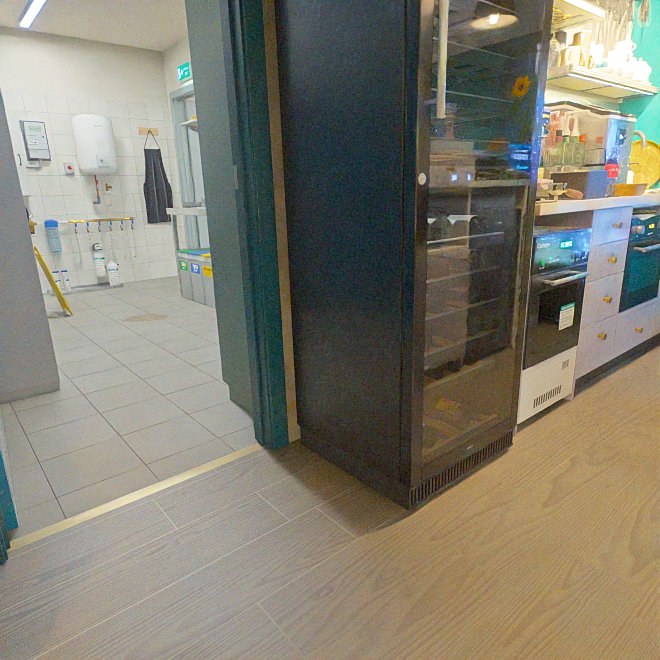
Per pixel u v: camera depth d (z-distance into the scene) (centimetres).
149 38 508.4
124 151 549.8
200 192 594.9
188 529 147.0
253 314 178.5
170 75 551.1
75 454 192.6
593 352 230.1
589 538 138.1
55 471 181.0
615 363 265.4
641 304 259.4
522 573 126.4
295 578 127.1
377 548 136.7
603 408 216.9
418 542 138.5
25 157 492.5
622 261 230.6
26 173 484.3
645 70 297.6
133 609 119.4
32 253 238.3
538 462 176.4
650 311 269.9
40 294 243.9
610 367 261.8
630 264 237.7
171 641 110.5
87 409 233.3
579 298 207.7
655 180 312.1
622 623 111.5
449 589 122.1
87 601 122.2
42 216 511.7
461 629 111.1
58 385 257.6
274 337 179.4
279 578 127.3
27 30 474.5
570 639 107.9
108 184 545.9
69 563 135.2
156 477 175.2
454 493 160.1
